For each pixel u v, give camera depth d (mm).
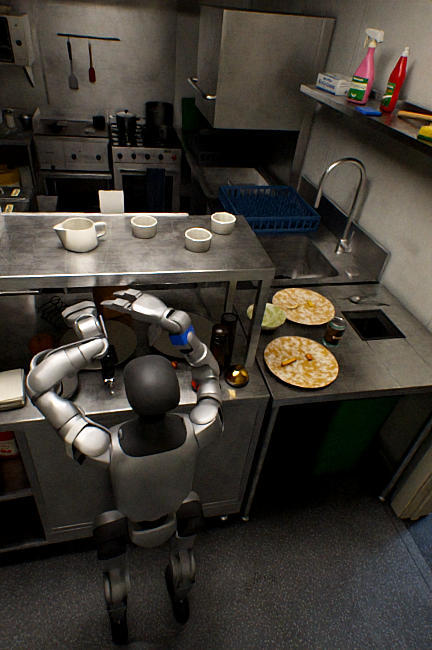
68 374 944
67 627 1569
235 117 2471
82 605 1625
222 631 1594
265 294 1253
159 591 1679
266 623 1625
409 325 1756
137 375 810
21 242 1182
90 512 1586
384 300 1896
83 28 3484
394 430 1998
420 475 1826
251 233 1351
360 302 1867
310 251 2347
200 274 1144
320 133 2539
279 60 2335
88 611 1611
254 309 1304
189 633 1581
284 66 2358
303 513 1976
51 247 1174
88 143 3445
